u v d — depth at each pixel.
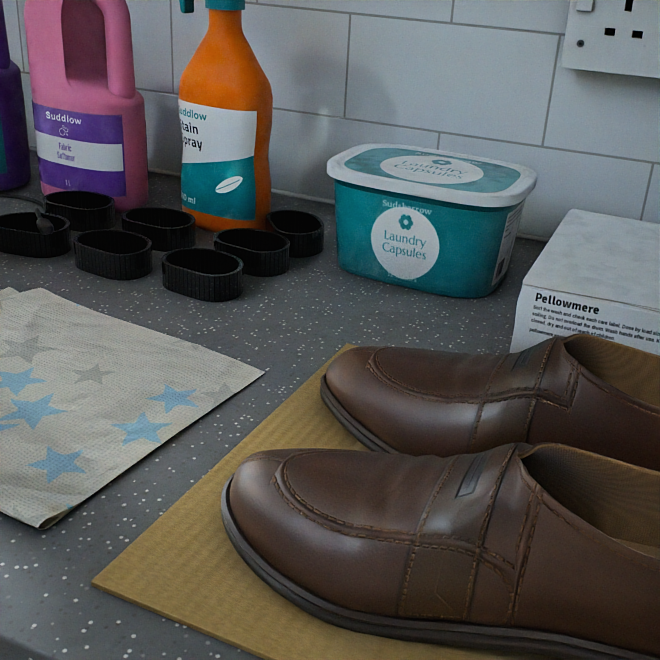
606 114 0.759
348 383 0.485
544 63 0.762
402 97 0.823
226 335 0.600
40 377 0.523
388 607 0.348
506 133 0.799
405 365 0.483
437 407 0.450
